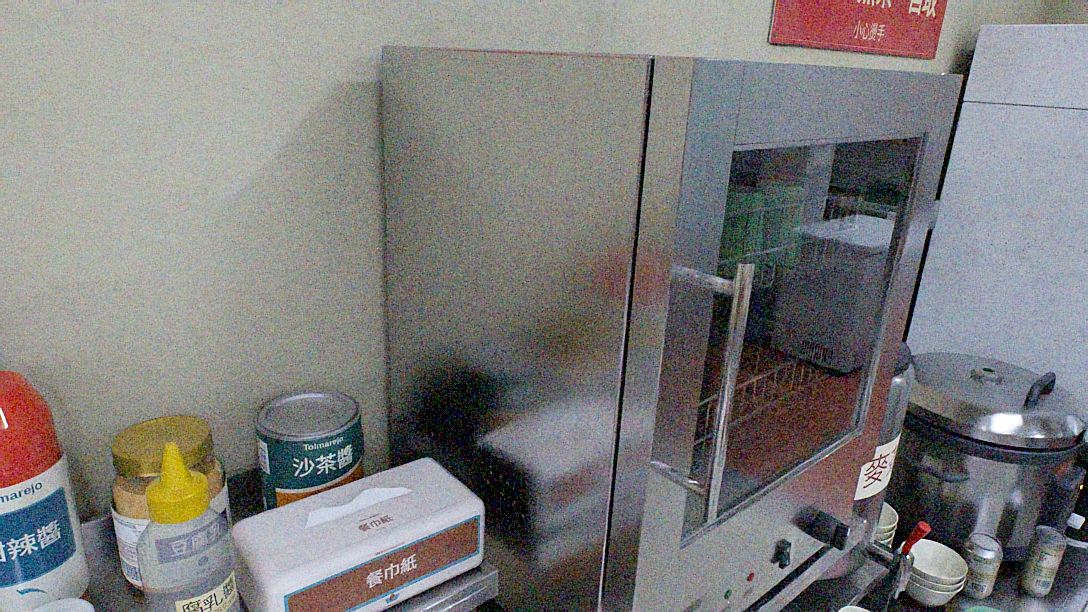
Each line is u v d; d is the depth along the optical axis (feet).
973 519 4.708
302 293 2.448
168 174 2.062
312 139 2.319
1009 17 6.139
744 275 1.510
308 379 2.557
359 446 2.306
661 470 1.768
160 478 1.620
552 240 1.834
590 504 1.922
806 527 2.588
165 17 1.948
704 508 1.715
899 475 5.002
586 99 1.652
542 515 2.098
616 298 1.701
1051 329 5.368
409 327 2.480
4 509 1.667
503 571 2.321
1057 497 4.633
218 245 2.214
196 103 2.059
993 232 5.535
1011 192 5.393
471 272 2.134
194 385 2.287
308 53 2.233
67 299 1.980
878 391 2.656
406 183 2.314
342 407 2.337
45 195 1.879
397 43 2.424
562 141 1.737
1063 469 4.602
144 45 1.933
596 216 1.699
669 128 1.490
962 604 4.442
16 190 1.834
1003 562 4.852
